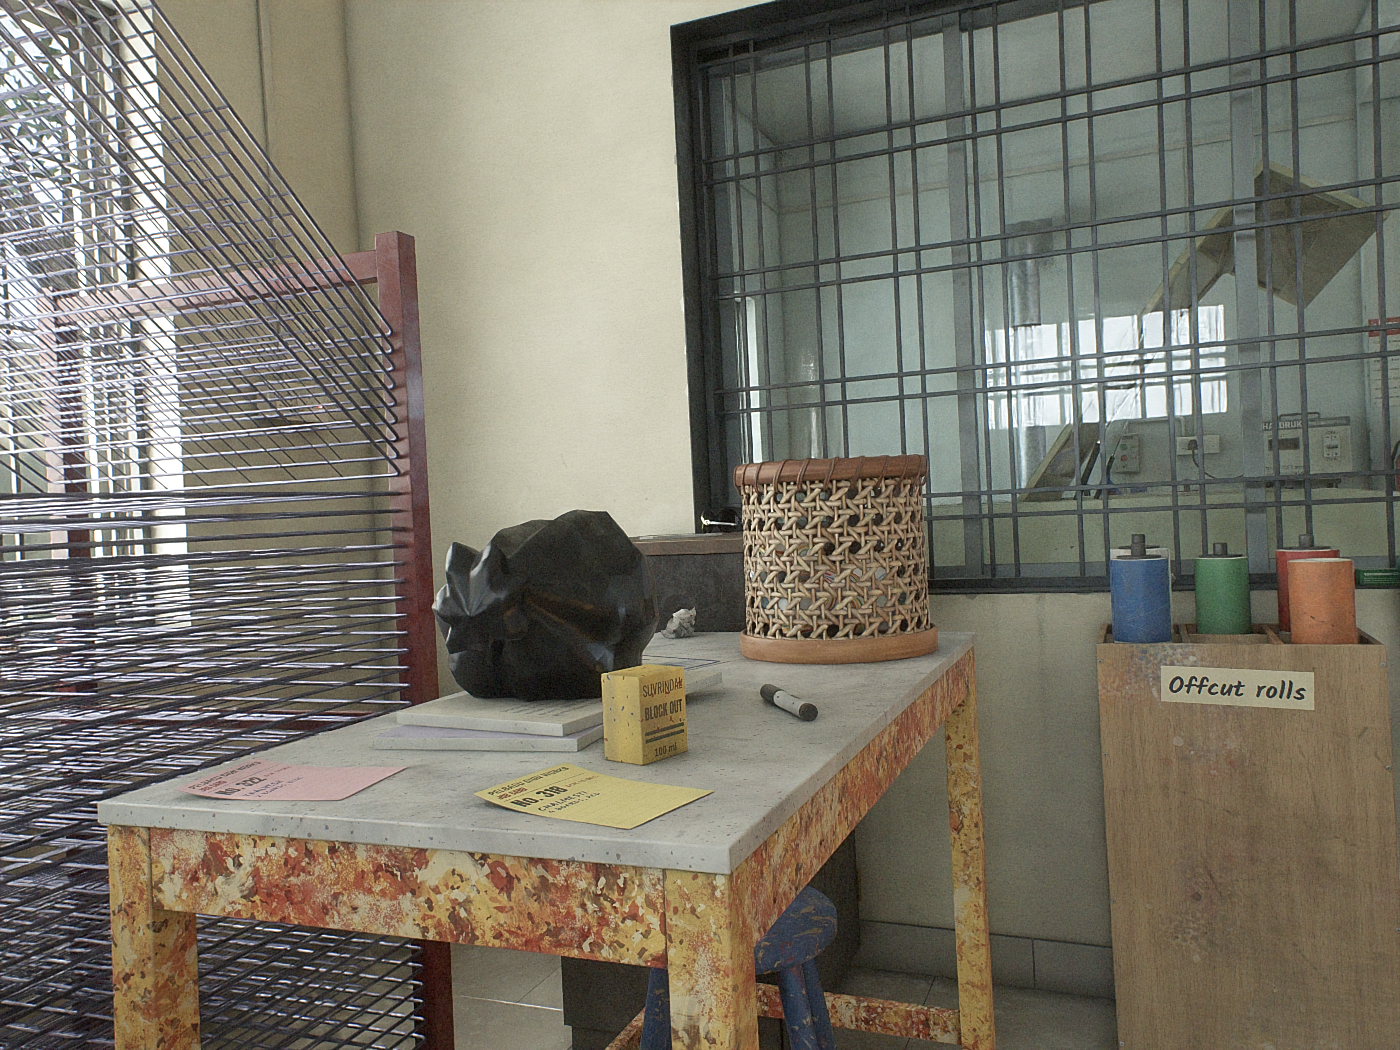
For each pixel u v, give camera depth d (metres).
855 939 2.278
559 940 0.735
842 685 1.256
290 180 2.588
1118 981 1.861
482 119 2.653
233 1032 2.201
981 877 1.659
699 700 1.203
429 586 1.568
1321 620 1.760
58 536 1.808
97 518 1.093
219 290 1.275
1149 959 1.842
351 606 1.428
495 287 2.653
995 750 2.230
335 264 1.585
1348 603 1.758
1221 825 1.794
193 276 2.312
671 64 2.460
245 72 2.476
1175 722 1.815
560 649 1.067
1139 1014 1.851
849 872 2.259
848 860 2.256
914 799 2.296
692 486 2.469
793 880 0.816
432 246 2.719
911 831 2.301
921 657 1.448
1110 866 1.860
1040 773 2.198
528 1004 2.243
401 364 1.540
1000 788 2.228
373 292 2.792
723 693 1.241
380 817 0.791
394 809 0.811
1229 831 1.790
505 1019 2.183
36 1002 1.754
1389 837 1.707
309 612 1.357
